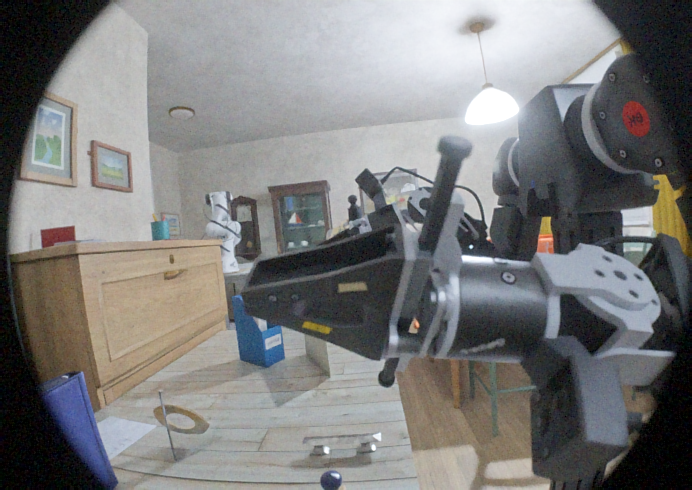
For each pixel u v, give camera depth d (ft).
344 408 1.928
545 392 0.422
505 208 1.626
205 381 2.502
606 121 0.785
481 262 0.499
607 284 0.444
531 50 7.515
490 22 6.328
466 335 0.449
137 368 2.998
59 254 2.311
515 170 1.446
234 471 1.389
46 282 2.391
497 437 4.605
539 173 1.179
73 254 2.326
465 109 11.718
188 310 4.026
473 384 5.849
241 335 2.904
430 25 6.412
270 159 12.946
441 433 4.950
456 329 0.448
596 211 0.968
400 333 0.514
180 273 3.939
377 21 6.170
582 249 0.545
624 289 0.436
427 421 5.354
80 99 3.798
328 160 12.848
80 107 3.812
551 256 0.491
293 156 12.902
